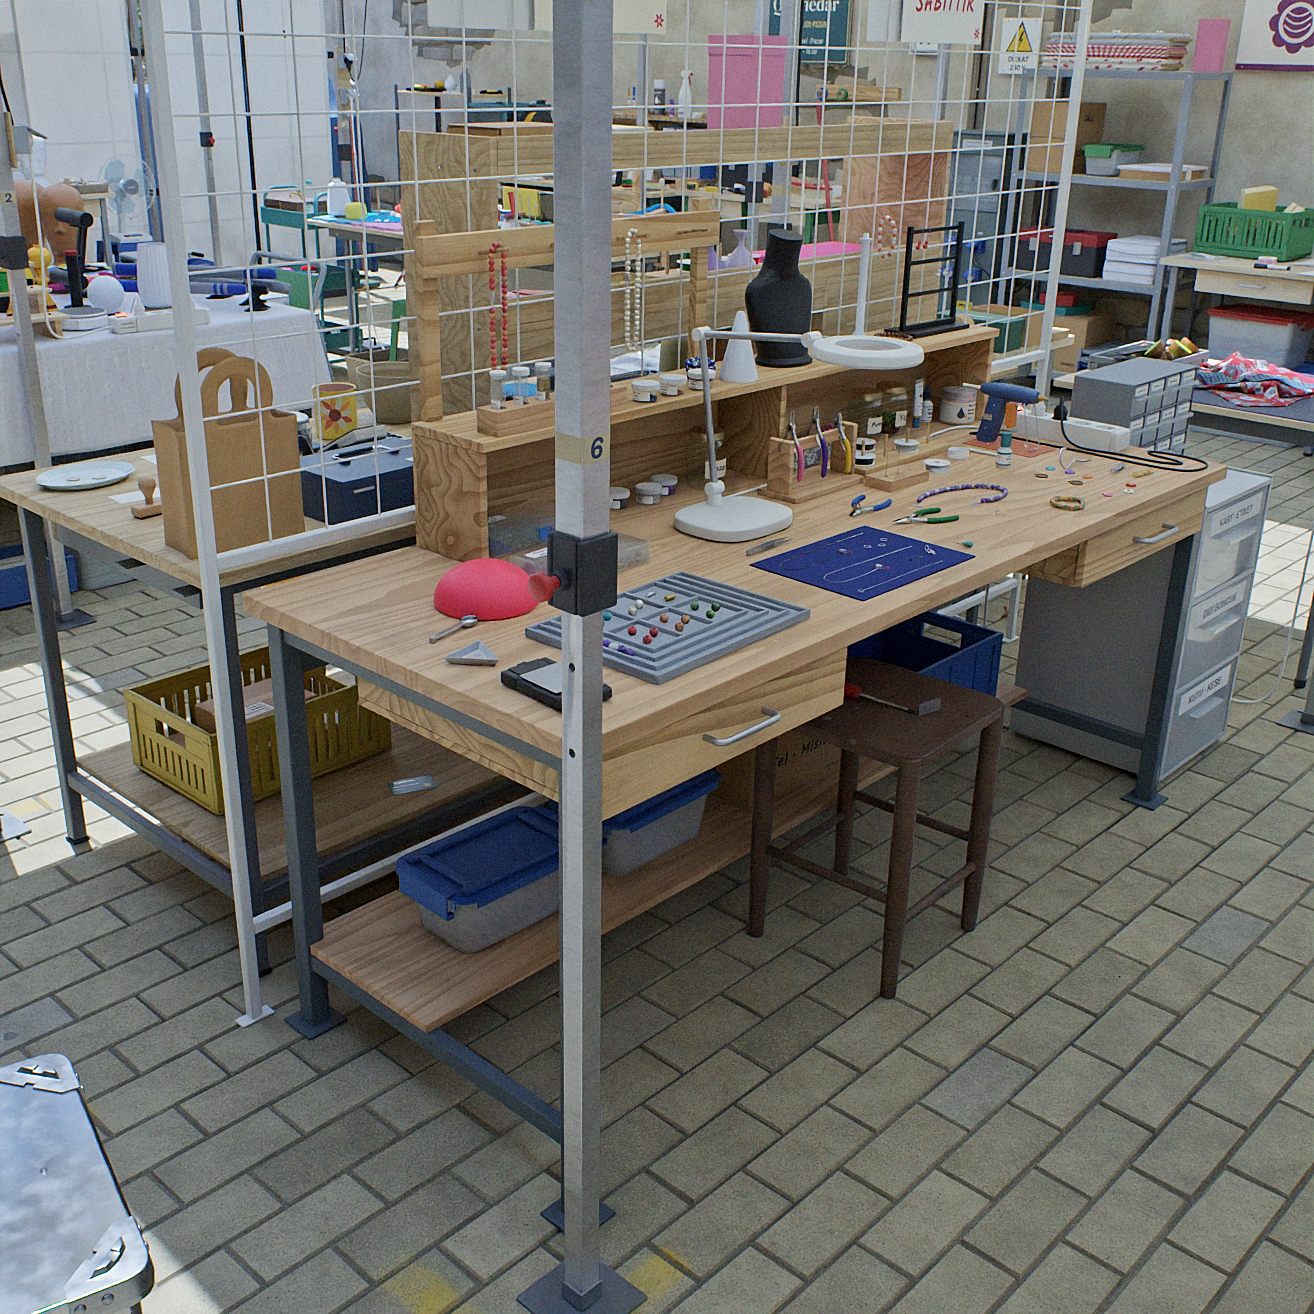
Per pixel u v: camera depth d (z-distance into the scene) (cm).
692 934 266.3
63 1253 148.2
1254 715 360.3
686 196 787.2
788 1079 229.2
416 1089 225.3
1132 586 314.1
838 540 239.0
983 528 247.6
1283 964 260.9
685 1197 205.7
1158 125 668.2
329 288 691.3
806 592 216.5
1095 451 297.1
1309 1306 189.3
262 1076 227.4
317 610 205.9
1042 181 712.9
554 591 149.6
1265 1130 220.1
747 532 237.4
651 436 265.9
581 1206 179.2
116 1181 160.3
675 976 254.0
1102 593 319.5
